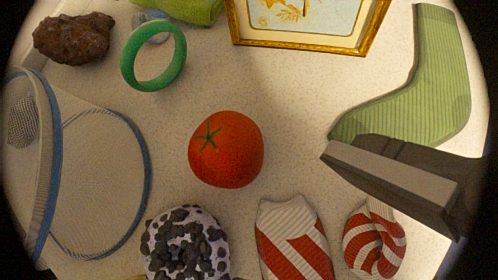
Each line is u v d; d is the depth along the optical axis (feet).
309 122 0.665
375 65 0.673
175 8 0.771
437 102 0.584
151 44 0.840
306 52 0.722
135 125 0.763
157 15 0.798
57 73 0.906
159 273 0.522
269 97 0.705
